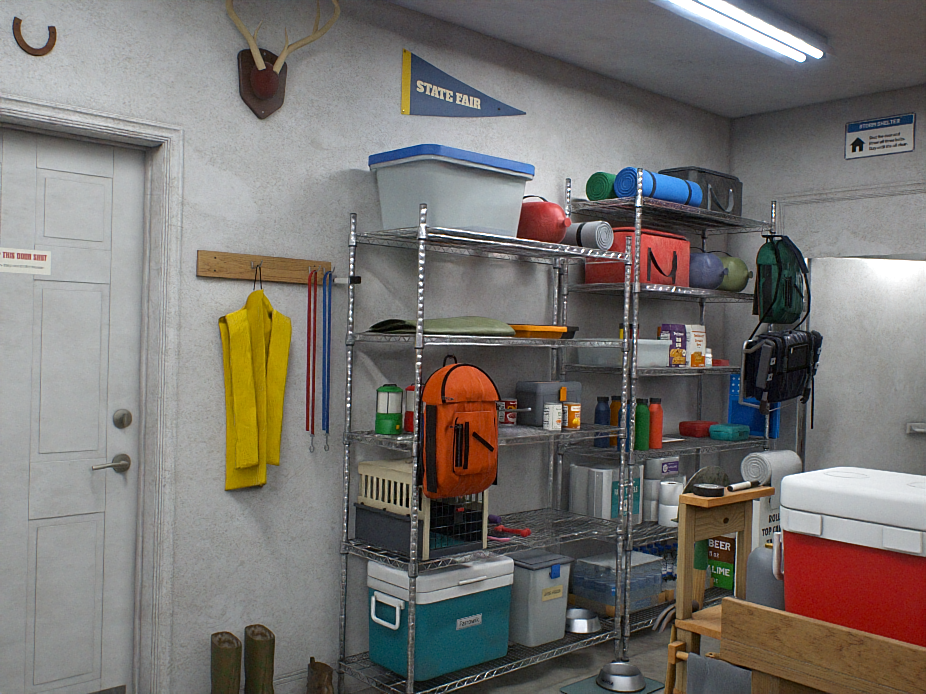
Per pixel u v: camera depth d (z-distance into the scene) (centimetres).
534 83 420.8
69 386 293.7
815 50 384.9
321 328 345.1
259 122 324.9
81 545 297.7
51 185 288.3
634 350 399.8
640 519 437.1
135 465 309.2
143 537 307.8
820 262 502.0
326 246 345.6
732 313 532.7
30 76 272.4
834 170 488.6
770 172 516.1
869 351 506.8
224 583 320.5
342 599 347.7
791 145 507.0
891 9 355.6
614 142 461.9
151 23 297.1
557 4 360.3
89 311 297.4
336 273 349.1
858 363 506.0
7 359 280.8
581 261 447.0
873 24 372.6
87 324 297.1
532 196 382.8
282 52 324.0
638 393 481.4
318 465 345.9
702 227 499.2
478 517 345.8
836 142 488.0
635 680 366.9
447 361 389.0
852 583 154.6
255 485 325.0
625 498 428.2
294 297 336.7
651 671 390.1
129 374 306.9
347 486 347.4
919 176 456.3
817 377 502.7
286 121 332.3
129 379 307.0
